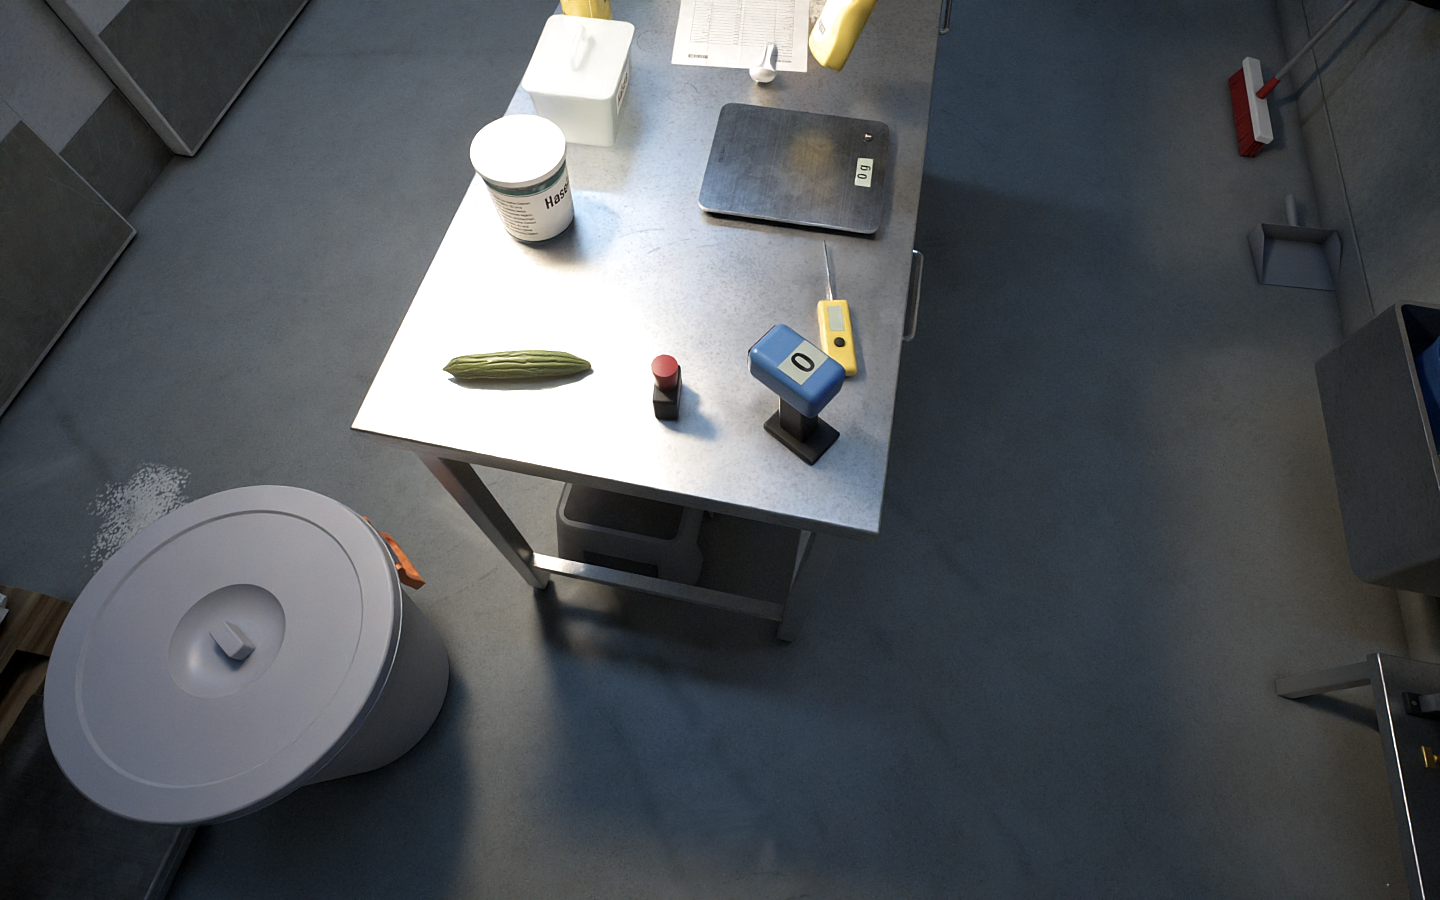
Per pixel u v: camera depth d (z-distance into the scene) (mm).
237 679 1154
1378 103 2148
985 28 2689
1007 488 1872
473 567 1761
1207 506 1858
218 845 1495
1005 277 2176
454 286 1039
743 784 1559
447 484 1154
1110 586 1762
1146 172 2375
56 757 1068
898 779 1567
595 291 1039
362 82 2514
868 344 1005
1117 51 2642
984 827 1529
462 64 2562
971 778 1570
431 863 1486
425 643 1442
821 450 919
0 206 1812
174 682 1127
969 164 2381
